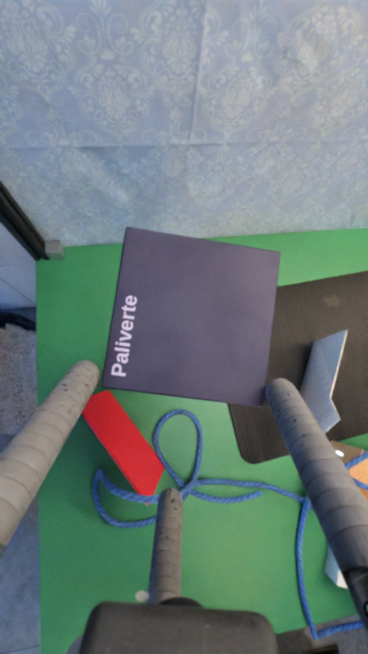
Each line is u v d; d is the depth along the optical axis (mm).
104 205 481
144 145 377
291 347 580
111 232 560
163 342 153
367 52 302
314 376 524
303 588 474
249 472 519
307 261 637
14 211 435
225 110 345
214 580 473
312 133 394
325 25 274
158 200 487
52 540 463
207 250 158
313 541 502
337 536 80
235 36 273
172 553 152
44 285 563
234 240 631
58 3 235
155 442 506
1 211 432
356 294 625
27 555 1104
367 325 609
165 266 156
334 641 916
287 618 470
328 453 103
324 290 619
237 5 251
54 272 572
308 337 589
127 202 482
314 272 632
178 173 433
